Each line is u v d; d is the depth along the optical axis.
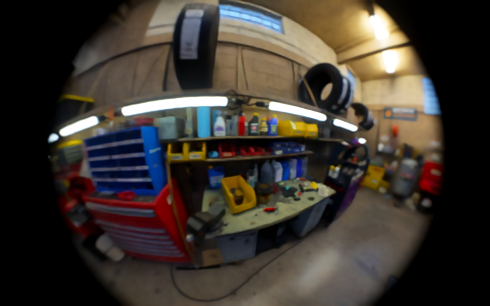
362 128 1.622
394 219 0.679
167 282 0.454
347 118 1.268
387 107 1.392
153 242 0.530
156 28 0.464
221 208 0.673
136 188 0.554
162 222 0.546
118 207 0.391
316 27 0.907
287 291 0.500
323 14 0.563
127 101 0.412
